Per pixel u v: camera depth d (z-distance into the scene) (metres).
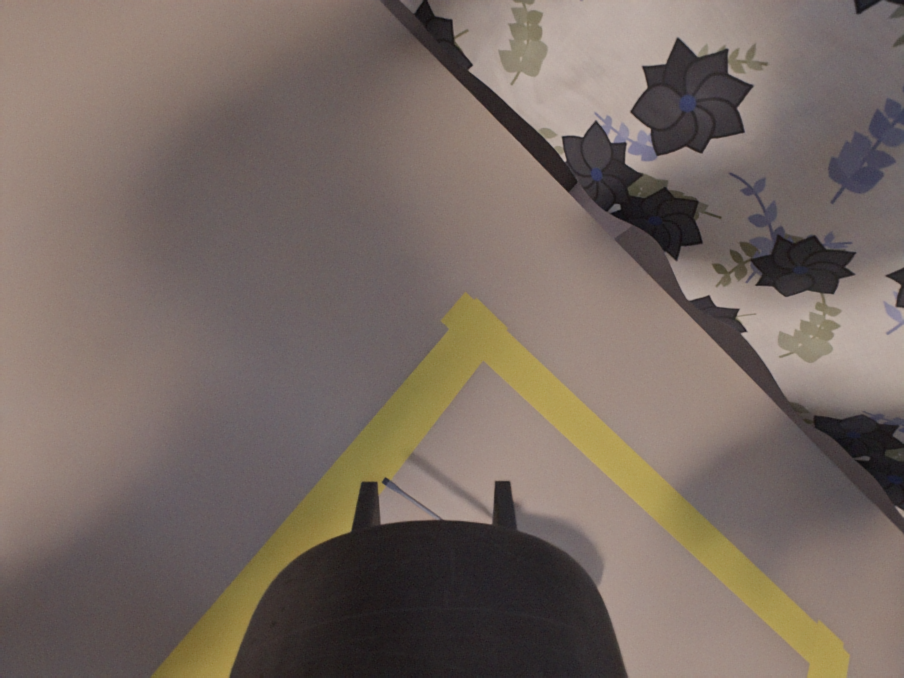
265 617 0.098
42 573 0.226
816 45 0.306
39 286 0.258
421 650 0.082
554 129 0.442
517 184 0.422
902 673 0.440
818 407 0.468
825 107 0.335
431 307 0.351
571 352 0.392
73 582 0.229
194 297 0.288
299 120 0.352
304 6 0.383
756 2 0.307
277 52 0.361
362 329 0.325
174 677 0.234
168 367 0.271
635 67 0.374
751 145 0.373
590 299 0.417
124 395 0.259
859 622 0.436
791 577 0.418
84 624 0.226
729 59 0.331
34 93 0.284
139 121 0.304
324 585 0.096
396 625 0.086
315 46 0.377
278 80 0.354
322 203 0.340
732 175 0.397
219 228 0.305
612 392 0.397
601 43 0.376
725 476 0.421
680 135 0.379
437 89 0.416
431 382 0.334
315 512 0.280
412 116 0.396
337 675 0.080
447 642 0.084
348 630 0.087
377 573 0.096
